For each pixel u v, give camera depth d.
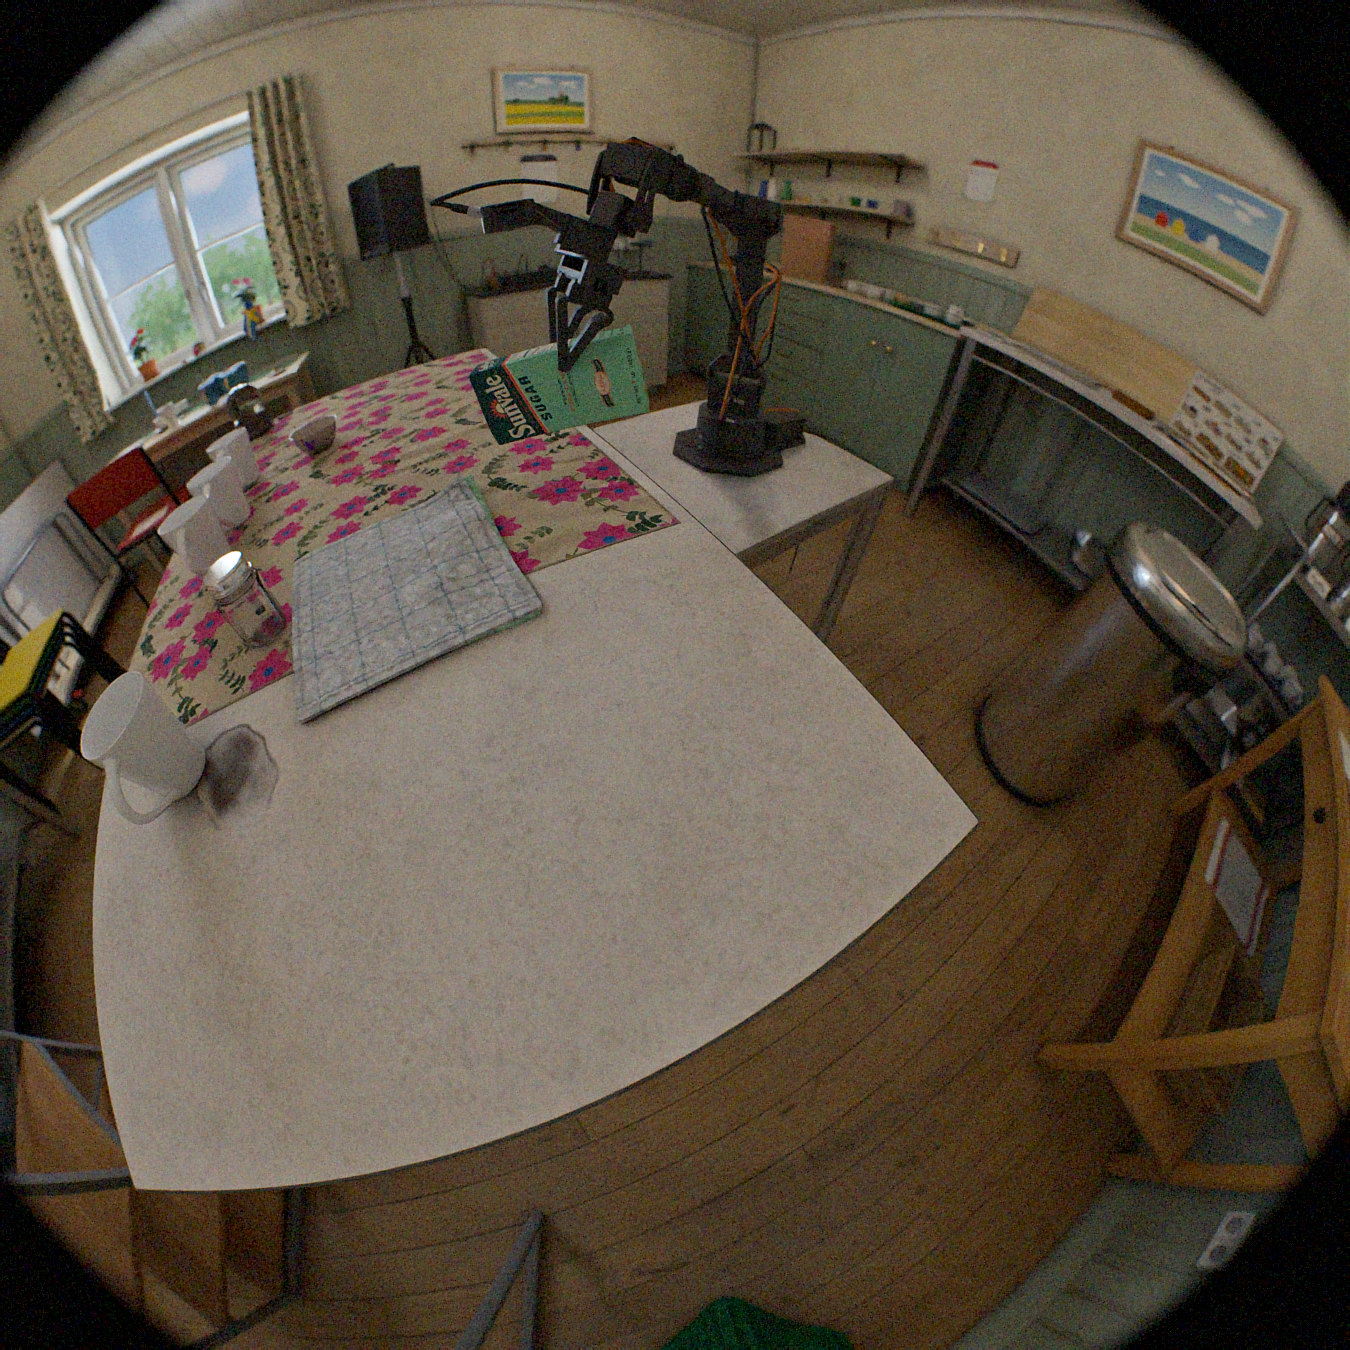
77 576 1.205
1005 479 1.756
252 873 0.241
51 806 0.709
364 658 0.356
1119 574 0.634
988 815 1.005
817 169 1.577
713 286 2.303
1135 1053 0.362
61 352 0.707
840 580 0.993
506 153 1.394
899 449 1.835
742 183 1.982
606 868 0.268
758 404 0.709
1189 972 0.470
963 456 1.915
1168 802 0.956
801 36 0.932
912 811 0.289
